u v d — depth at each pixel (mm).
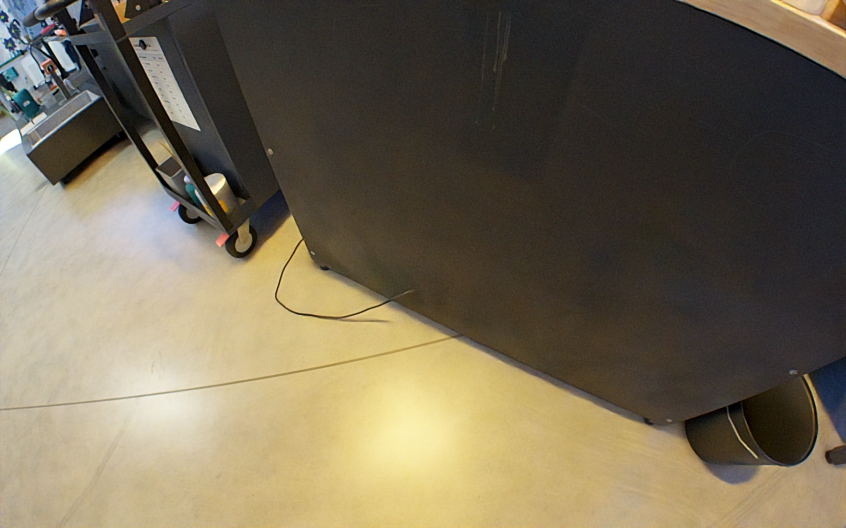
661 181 318
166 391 865
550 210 442
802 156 200
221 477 732
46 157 1336
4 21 1328
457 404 841
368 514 689
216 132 808
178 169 1102
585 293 524
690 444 700
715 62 204
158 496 685
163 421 811
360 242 804
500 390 855
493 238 549
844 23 156
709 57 205
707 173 278
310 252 1029
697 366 487
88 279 1121
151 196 1388
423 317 991
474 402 841
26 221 1397
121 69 1276
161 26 571
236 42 488
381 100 449
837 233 211
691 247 349
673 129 271
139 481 703
